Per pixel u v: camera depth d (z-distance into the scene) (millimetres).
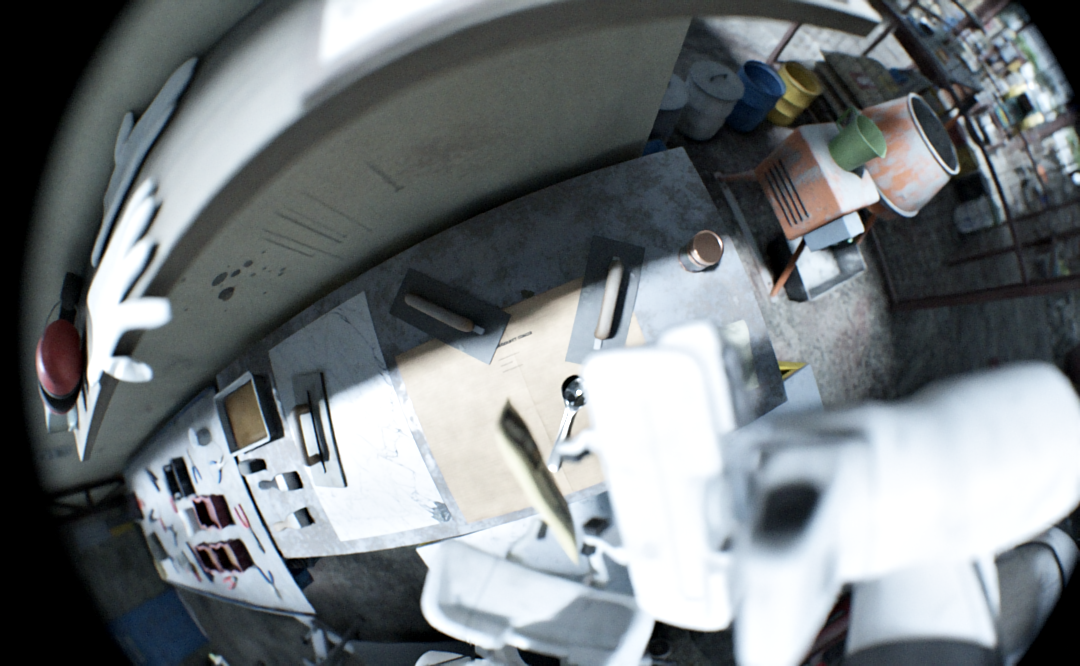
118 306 67
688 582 153
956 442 58
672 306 607
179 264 92
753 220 1478
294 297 617
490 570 200
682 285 609
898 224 1485
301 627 1355
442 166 482
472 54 99
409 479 591
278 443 594
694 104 1246
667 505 161
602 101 465
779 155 750
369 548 584
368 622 1375
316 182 353
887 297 1463
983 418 51
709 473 142
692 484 144
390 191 476
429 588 172
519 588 198
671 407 153
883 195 714
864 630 71
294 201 357
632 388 167
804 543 64
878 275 1469
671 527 160
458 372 598
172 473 615
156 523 609
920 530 58
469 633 155
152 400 484
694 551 151
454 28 82
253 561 621
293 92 79
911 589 63
